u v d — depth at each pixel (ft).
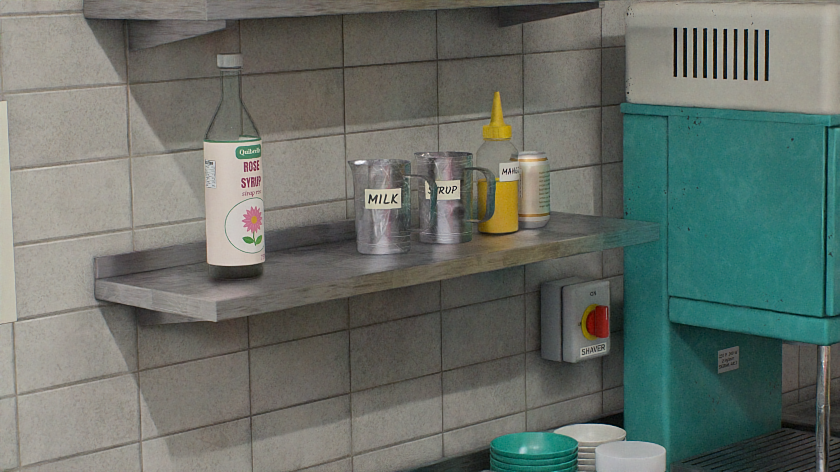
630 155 10.929
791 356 12.788
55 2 8.592
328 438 9.973
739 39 10.321
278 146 9.563
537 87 10.832
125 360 9.035
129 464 9.106
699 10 10.495
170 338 9.207
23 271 8.604
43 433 8.755
